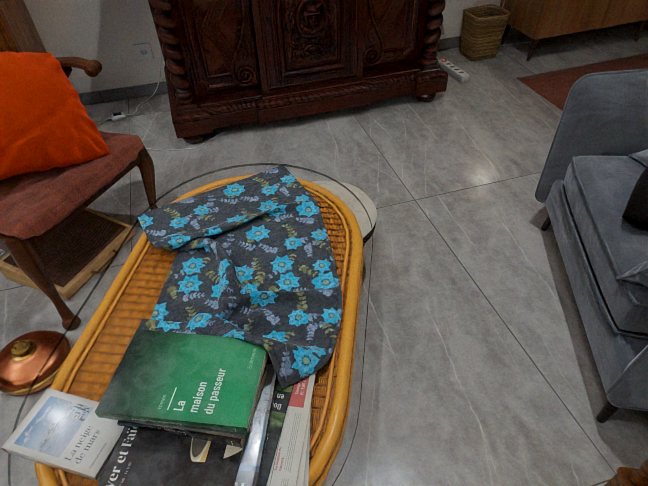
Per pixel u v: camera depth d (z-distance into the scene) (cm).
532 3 284.1
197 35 221.4
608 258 126.5
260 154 237.1
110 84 276.4
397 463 127.0
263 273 108.5
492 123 251.8
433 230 192.8
